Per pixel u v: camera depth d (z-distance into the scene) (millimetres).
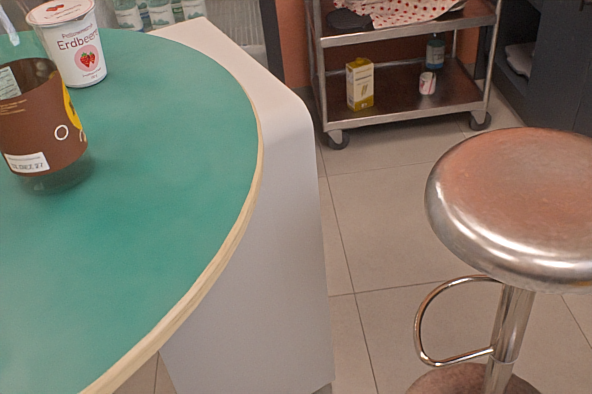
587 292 726
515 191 832
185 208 405
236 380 1225
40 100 386
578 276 714
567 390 1422
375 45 2499
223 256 370
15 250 387
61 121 405
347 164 2226
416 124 2398
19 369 311
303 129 937
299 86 2588
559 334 1551
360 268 1797
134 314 334
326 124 2186
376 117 2191
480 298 1668
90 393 299
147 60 598
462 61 2601
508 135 930
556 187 834
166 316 331
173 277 354
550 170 863
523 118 2315
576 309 1608
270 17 1716
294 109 932
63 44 524
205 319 1065
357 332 1612
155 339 324
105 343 320
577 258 718
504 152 899
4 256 383
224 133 477
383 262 1808
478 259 764
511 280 746
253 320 1142
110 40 646
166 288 348
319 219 1082
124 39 645
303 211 1046
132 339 321
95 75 559
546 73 1938
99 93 550
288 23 2390
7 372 310
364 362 1536
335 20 2047
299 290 1173
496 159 888
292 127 927
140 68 585
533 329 1571
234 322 1114
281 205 1008
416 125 2392
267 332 1188
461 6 2040
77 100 543
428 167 2165
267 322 1169
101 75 566
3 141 396
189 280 351
